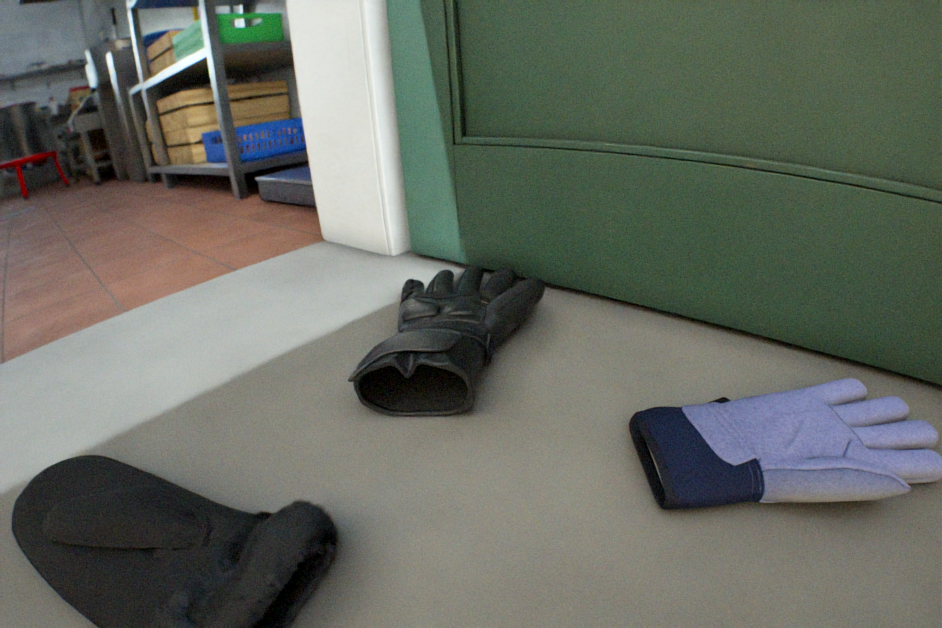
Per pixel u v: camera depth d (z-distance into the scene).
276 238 0.901
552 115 0.494
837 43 0.285
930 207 0.286
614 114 0.450
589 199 0.504
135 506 0.233
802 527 0.240
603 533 0.262
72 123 2.477
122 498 0.237
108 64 1.941
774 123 0.355
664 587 0.221
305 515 0.240
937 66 0.241
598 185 0.489
